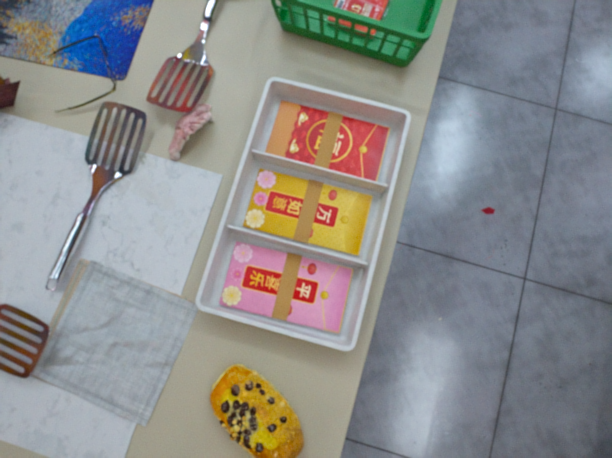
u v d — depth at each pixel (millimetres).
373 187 662
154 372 618
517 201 1468
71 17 741
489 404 1332
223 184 681
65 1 747
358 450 1304
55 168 684
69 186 678
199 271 653
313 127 692
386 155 690
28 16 741
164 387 618
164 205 672
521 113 1536
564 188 1478
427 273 1416
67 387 613
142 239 660
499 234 1444
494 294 1403
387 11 745
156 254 656
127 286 643
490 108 1539
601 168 1494
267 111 695
